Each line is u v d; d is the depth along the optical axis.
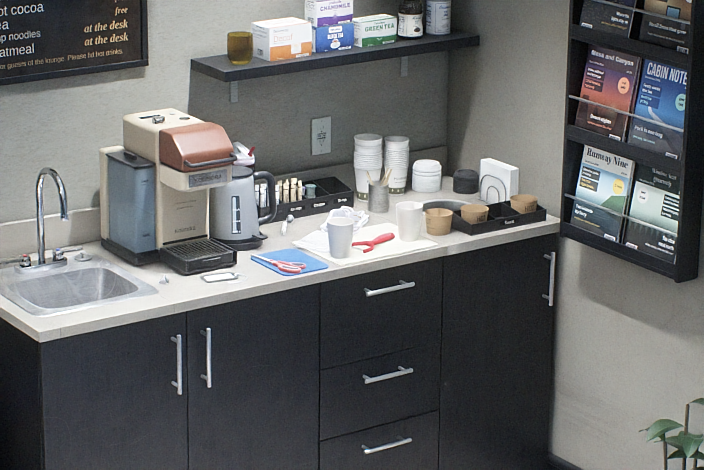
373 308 5.938
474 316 6.172
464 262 6.095
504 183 6.357
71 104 5.882
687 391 5.937
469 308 6.153
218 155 5.694
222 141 5.716
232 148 5.717
